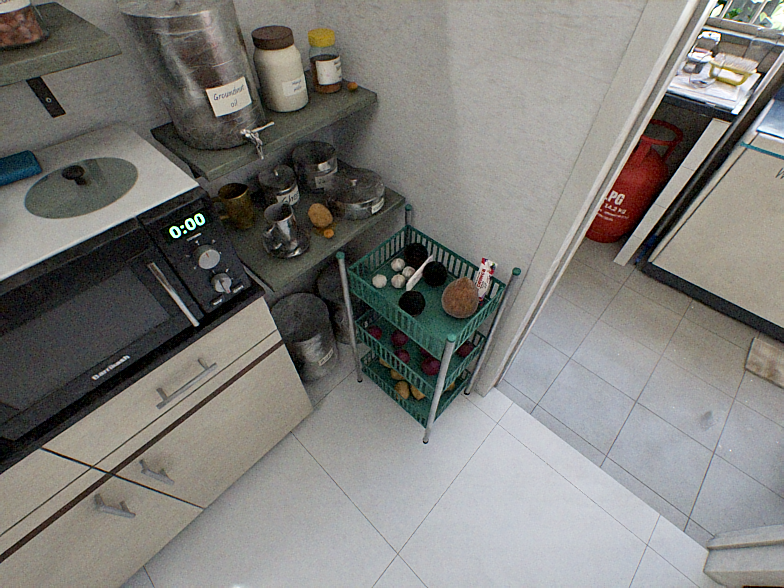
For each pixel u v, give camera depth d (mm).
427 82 852
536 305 1113
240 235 1009
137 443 819
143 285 624
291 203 1057
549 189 795
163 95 707
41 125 699
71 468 723
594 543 1241
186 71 655
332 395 1562
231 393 976
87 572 943
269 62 794
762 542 1049
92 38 517
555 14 604
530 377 1614
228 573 1191
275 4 883
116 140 705
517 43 670
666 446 1435
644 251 2021
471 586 1171
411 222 1209
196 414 916
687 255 1752
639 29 533
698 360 1666
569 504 1313
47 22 559
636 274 1984
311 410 1418
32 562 784
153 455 882
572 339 1733
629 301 1872
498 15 665
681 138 1676
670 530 1265
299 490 1339
